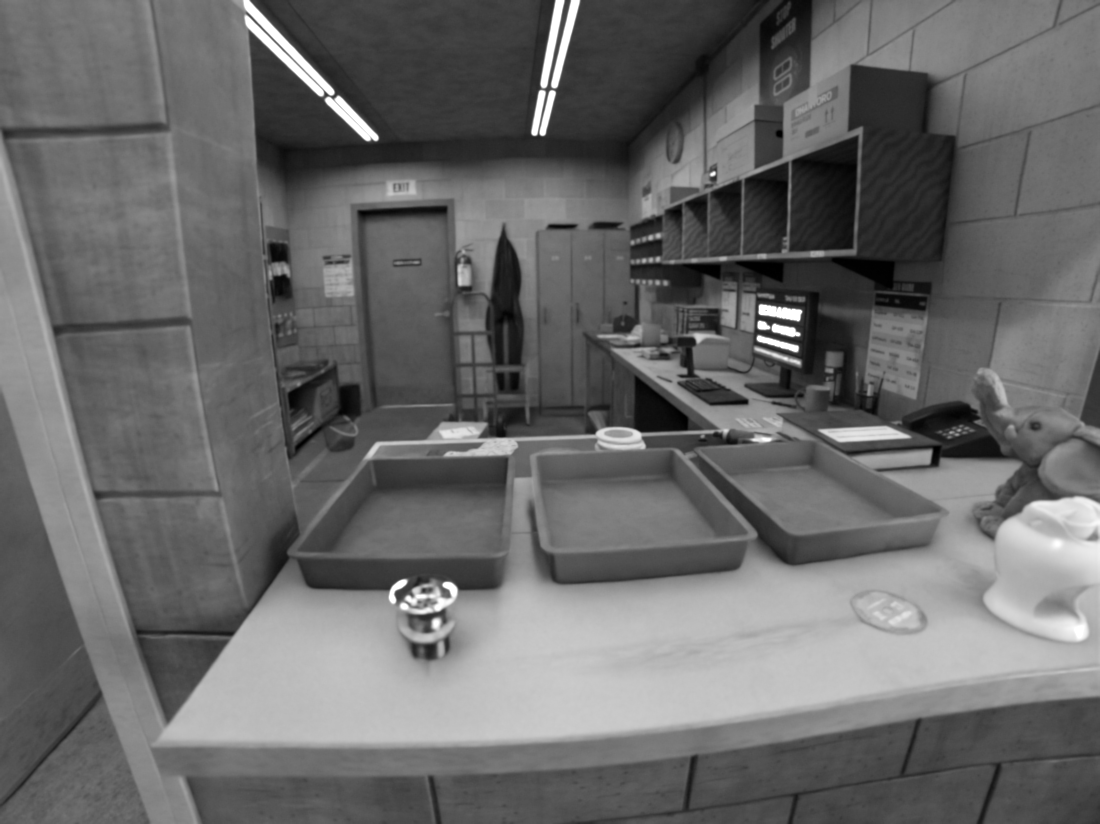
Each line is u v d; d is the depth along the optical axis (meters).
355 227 4.899
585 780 0.709
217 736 0.412
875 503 0.839
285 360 4.833
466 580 0.648
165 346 0.506
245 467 0.618
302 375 4.424
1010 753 0.783
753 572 0.677
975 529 0.747
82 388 0.510
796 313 1.783
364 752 0.412
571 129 4.477
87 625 0.572
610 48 2.737
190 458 0.540
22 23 0.419
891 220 1.257
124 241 0.475
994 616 0.543
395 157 4.768
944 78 1.228
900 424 1.229
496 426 4.251
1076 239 0.946
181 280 0.491
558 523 0.832
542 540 0.667
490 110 3.879
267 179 4.337
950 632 0.523
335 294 5.059
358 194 4.831
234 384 0.598
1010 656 0.481
